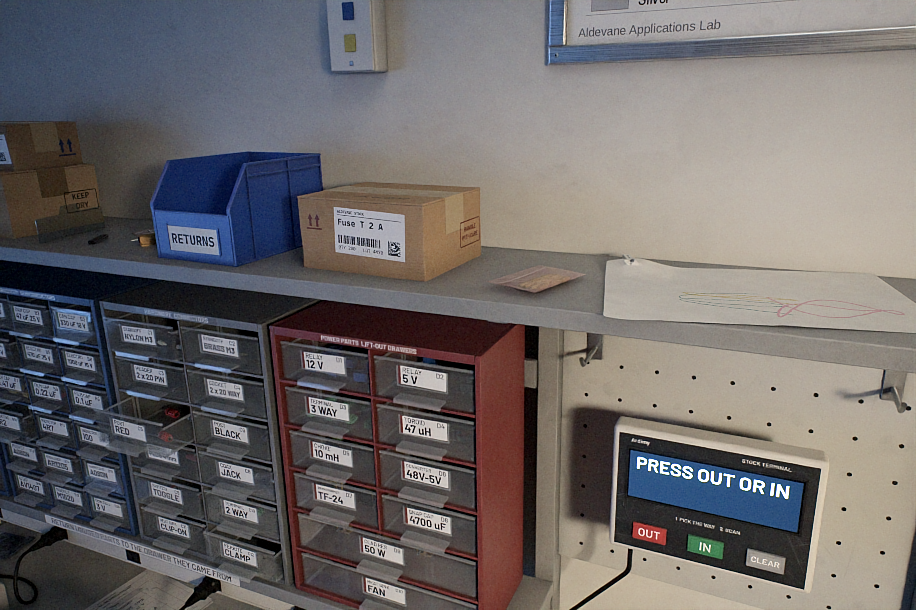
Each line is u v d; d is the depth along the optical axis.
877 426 0.812
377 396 0.877
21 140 1.084
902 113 0.744
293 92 1.053
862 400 0.811
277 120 1.079
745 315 0.654
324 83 1.026
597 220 0.912
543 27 0.873
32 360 1.185
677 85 0.827
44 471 1.239
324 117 1.042
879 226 0.781
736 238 0.846
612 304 0.695
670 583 0.982
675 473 0.819
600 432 0.962
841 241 0.801
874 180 0.771
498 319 0.720
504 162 0.943
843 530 0.862
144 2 1.122
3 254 1.033
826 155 0.783
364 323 0.917
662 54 0.813
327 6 0.947
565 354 0.951
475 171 0.964
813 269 0.821
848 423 0.824
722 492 0.801
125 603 1.343
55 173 1.132
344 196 0.840
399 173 1.015
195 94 1.131
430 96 0.961
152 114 1.181
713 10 0.786
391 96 0.986
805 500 0.764
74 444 1.192
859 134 0.765
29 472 1.307
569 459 0.995
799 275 0.790
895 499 0.826
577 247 0.933
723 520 0.811
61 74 1.243
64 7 1.196
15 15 1.248
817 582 0.894
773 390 0.849
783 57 0.775
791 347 0.607
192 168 0.970
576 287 0.762
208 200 1.002
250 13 1.045
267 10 1.032
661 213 0.875
